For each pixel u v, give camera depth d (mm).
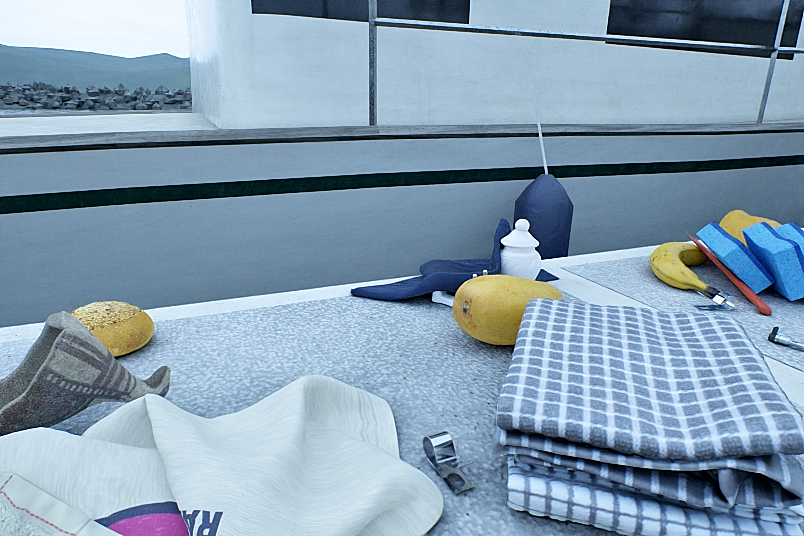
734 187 2433
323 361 434
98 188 1427
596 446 254
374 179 1704
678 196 2312
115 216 1489
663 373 294
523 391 278
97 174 1405
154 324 500
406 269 2011
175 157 1448
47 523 226
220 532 212
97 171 1401
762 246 600
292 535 221
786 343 475
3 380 319
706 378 282
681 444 240
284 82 1882
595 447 257
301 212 1687
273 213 1655
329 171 1632
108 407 364
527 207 1735
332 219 1744
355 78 1990
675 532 245
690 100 2817
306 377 330
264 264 1766
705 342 319
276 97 1891
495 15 2176
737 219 717
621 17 2464
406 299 576
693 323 350
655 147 2068
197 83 3251
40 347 328
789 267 568
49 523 226
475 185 1864
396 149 1667
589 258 749
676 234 2512
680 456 239
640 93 2646
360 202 1740
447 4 2071
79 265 1542
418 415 361
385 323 512
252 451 262
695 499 239
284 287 1861
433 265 630
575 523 270
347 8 1908
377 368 424
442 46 2110
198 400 374
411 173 1739
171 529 235
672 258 641
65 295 1590
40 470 244
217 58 1955
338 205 1718
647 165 2114
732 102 2971
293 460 263
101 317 427
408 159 1704
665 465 241
